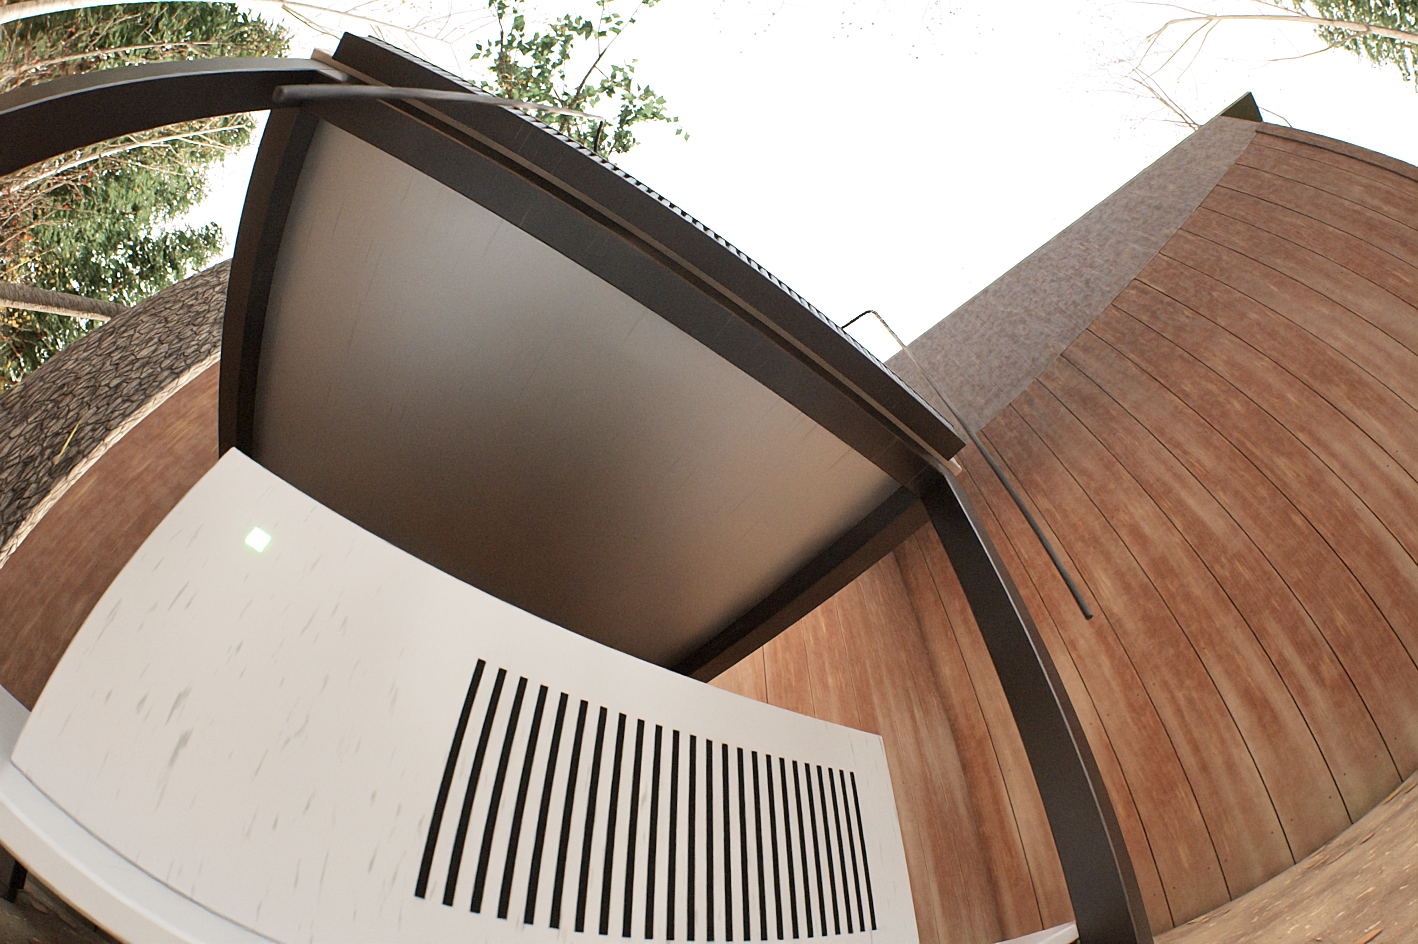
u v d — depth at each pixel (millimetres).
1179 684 1016
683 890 168
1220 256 1363
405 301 449
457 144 330
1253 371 1141
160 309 1681
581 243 392
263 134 286
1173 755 919
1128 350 1690
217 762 93
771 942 166
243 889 71
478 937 111
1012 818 1222
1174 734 950
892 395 504
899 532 598
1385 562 554
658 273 411
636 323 479
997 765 1385
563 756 186
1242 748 749
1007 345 2366
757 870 194
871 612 1845
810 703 1287
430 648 181
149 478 518
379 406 522
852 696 1418
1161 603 1191
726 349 455
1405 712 347
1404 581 479
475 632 201
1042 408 1998
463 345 484
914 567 2223
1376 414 668
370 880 104
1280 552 889
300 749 118
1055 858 1023
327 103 285
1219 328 1312
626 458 575
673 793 203
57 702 54
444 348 484
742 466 584
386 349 479
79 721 58
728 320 438
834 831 236
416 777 141
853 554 618
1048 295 2240
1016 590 431
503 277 443
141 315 1555
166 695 91
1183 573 1165
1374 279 684
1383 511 597
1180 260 1556
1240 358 1202
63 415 1019
